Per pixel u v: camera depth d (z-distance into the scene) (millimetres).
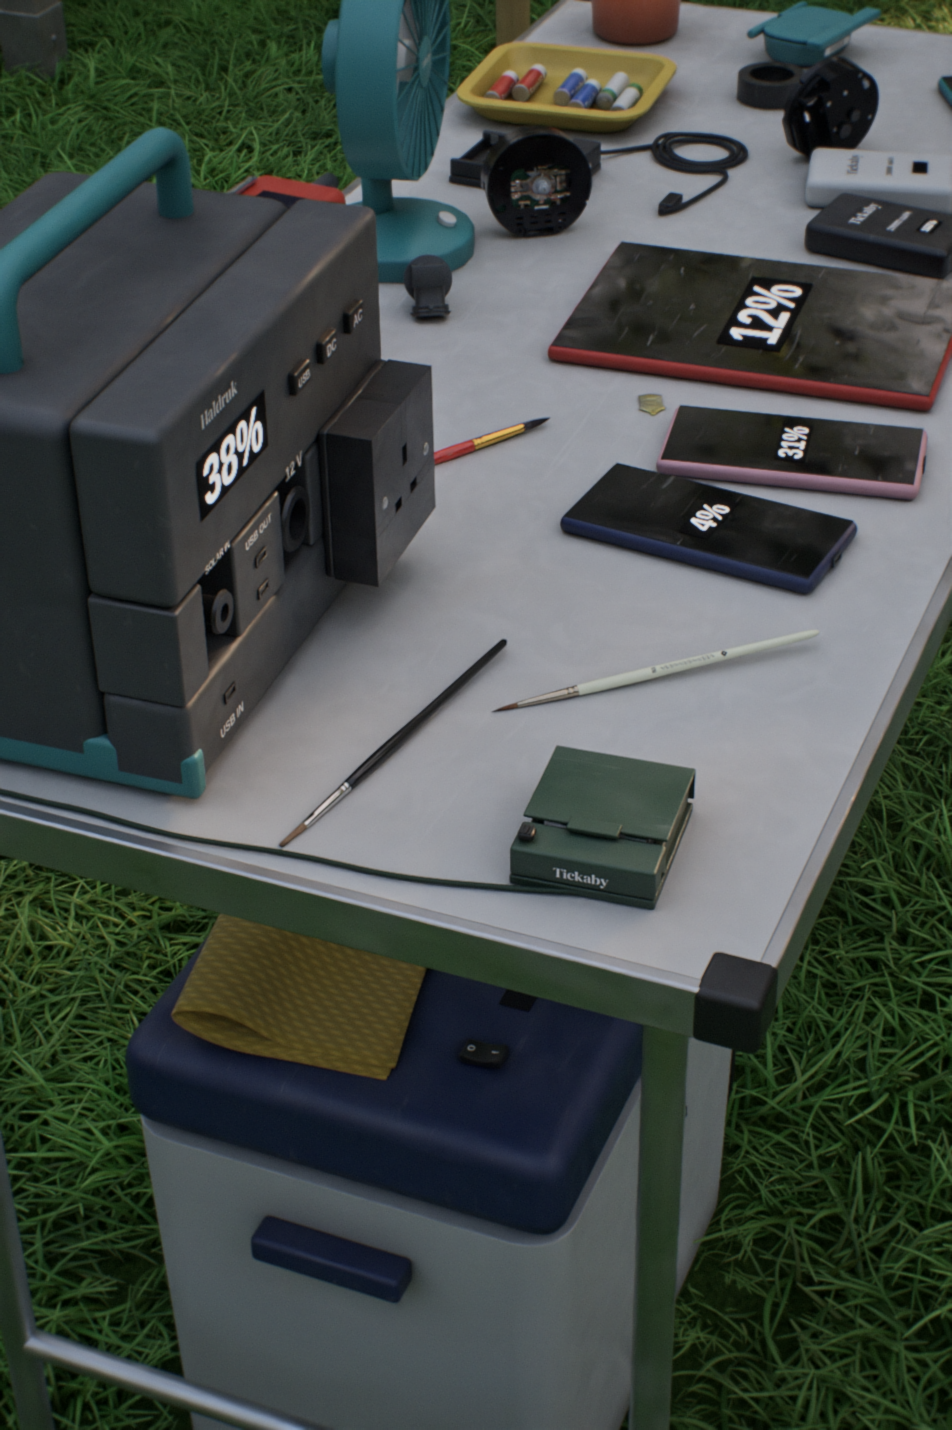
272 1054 1414
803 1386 1659
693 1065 1625
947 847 2177
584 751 1117
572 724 1177
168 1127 1468
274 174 3522
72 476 1042
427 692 1201
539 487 1371
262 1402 1581
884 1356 1698
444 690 1190
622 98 1824
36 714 1123
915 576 1286
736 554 1286
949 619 1291
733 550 1289
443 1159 1370
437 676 1213
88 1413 1653
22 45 3872
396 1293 1420
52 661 1100
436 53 1632
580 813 1078
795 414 1440
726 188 1726
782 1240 1816
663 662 1221
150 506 1030
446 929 1052
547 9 4081
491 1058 1403
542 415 1443
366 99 1503
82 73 3820
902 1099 1928
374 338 1237
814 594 1273
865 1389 1696
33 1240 1813
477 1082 1397
